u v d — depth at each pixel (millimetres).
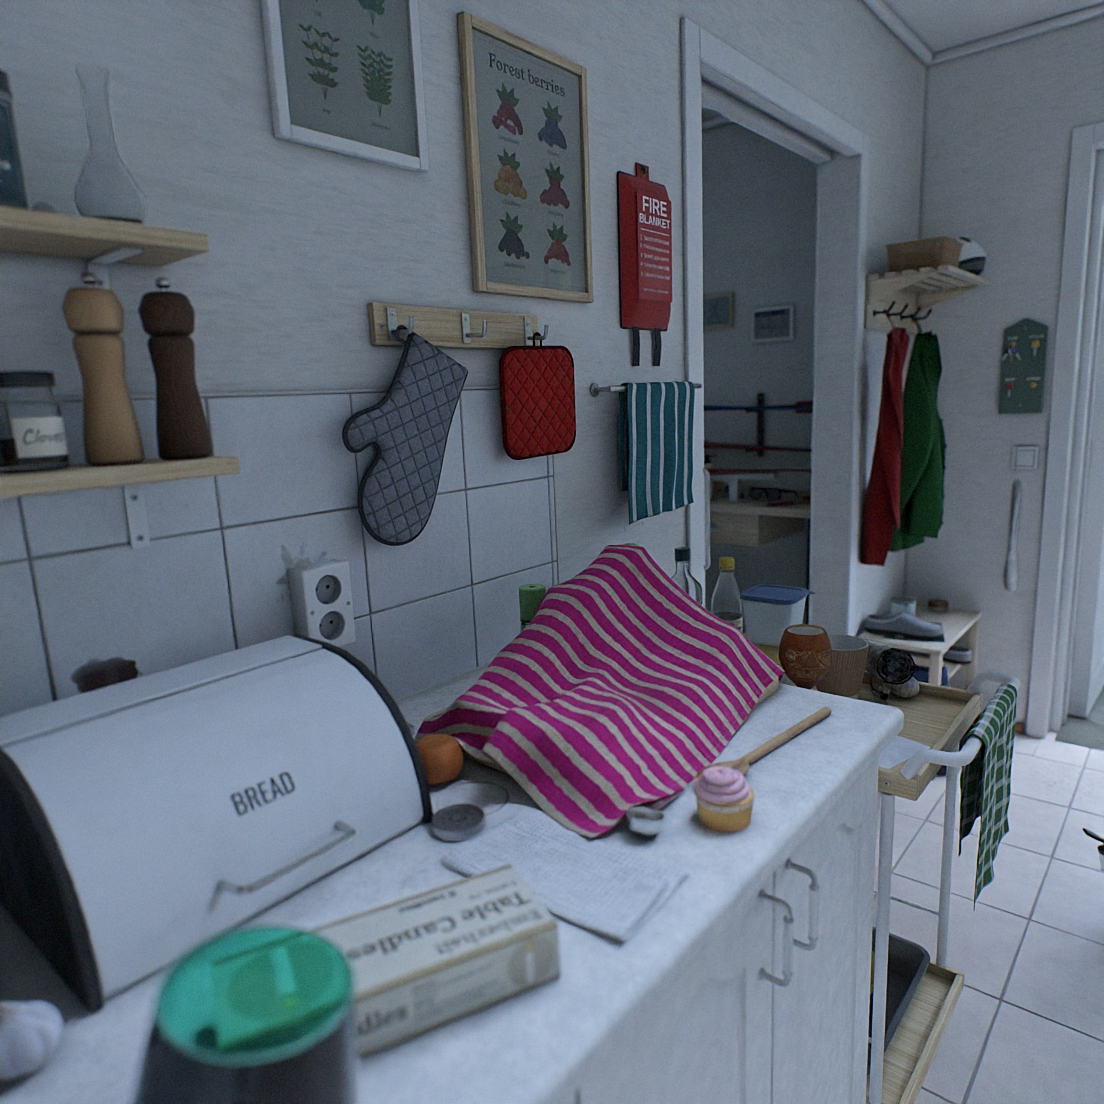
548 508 1424
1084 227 2608
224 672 836
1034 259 2722
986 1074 1539
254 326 972
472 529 1281
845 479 2620
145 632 897
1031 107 2654
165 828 660
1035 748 2881
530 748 885
